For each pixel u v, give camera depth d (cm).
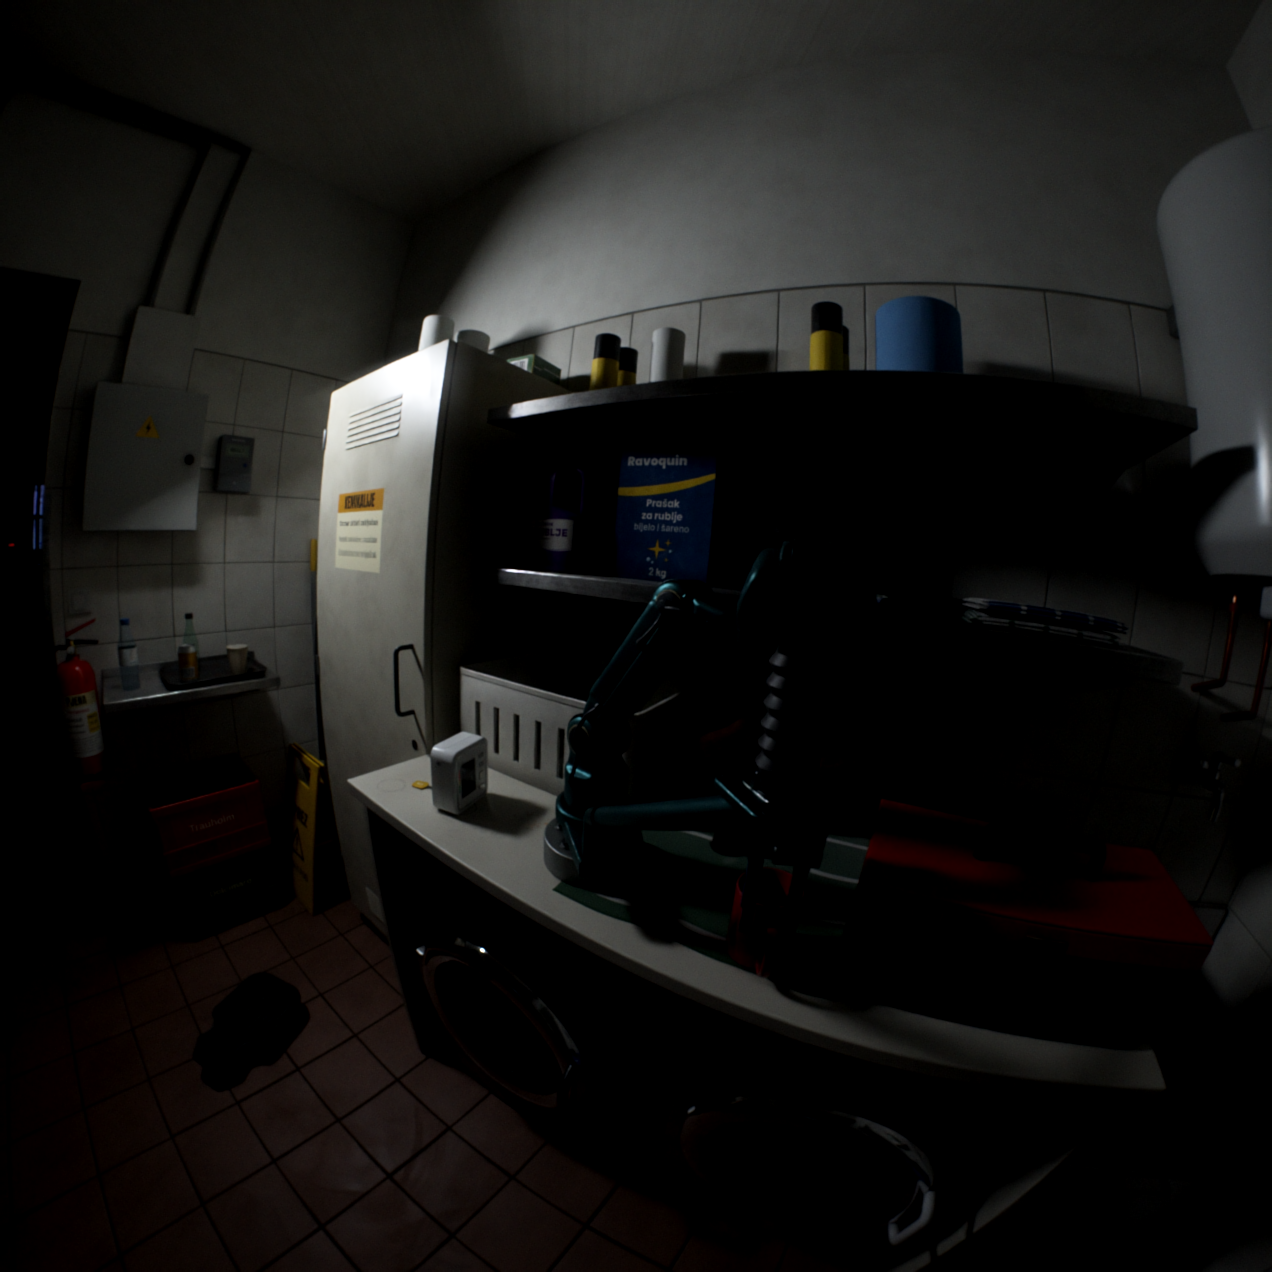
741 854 72.3
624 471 90.6
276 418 141.5
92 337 73.3
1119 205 50.9
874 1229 41.1
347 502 110.0
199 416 108.8
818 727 25.2
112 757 100.1
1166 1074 37.8
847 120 78.0
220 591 134.8
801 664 24.1
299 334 139.5
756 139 90.7
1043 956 30.4
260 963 106.0
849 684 97.3
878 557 92.2
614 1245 50.5
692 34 72.9
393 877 88.9
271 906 130.2
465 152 122.8
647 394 74.9
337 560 114.5
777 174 90.1
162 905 109.1
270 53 54.5
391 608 101.2
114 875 95.5
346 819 128.5
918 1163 35.5
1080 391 43.4
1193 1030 42.9
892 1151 37.1
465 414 94.4
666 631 53.5
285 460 148.8
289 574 158.9
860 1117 41.5
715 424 86.1
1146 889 31.7
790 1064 49.0
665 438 100.5
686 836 77.0
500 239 137.6
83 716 83.3
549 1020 63.8
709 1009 53.9
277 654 158.1
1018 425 56.4
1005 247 68.3
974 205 69.2
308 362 146.4
